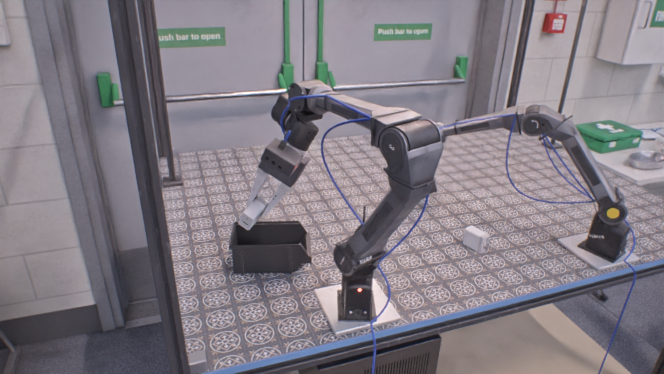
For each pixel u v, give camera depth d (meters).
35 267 1.896
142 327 2.148
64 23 1.654
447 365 1.704
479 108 2.419
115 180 2.022
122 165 2.006
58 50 1.605
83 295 2.021
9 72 1.583
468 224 1.310
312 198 1.421
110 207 2.063
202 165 1.613
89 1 1.713
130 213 2.107
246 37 1.965
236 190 1.453
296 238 1.155
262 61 2.031
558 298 1.108
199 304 0.979
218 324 0.928
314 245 1.193
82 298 2.025
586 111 2.610
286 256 1.064
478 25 2.317
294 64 2.085
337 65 2.157
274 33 1.999
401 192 0.747
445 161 1.711
